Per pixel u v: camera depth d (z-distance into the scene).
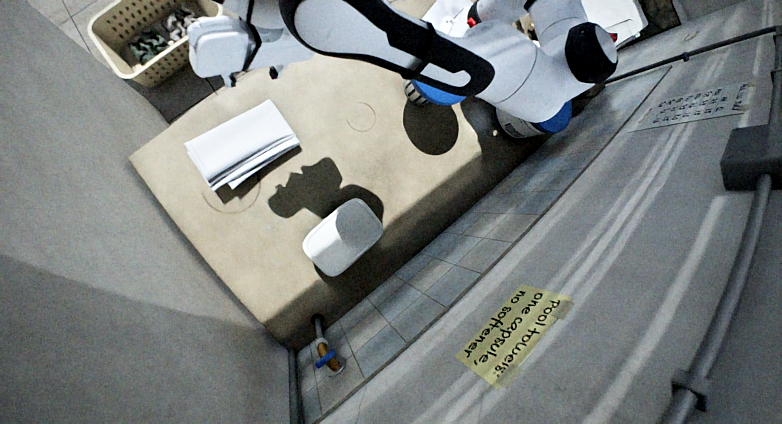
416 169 0.815
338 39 0.253
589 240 0.449
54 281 0.224
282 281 0.703
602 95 1.048
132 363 0.263
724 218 0.295
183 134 0.600
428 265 0.723
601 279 0.368
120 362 0.248
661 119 0.604
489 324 0.432
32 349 0.160
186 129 0.601
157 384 0.277
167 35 1.233
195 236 0.624
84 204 0.345
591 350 0.294
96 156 0.452
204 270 0.633
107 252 0.340
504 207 0.742
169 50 1.061
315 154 0.714
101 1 1.075
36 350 0.164
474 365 0.380
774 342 0.163
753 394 0.150
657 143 0.540
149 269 0.421
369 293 0.787
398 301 0.655
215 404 0.346
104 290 0.292
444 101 0.665
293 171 0.698
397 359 0.493
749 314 0.197
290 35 0.376
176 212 0.606
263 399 0.468
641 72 1.020
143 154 0.569
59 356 0.183
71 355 0.196
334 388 0.505
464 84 0.328
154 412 0.245
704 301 0.242
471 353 0.403
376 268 0.790
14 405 0.120
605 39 0.358
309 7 0.222
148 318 0.342
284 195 0.694
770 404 0.135
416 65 0.297
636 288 0.318
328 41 0.254
